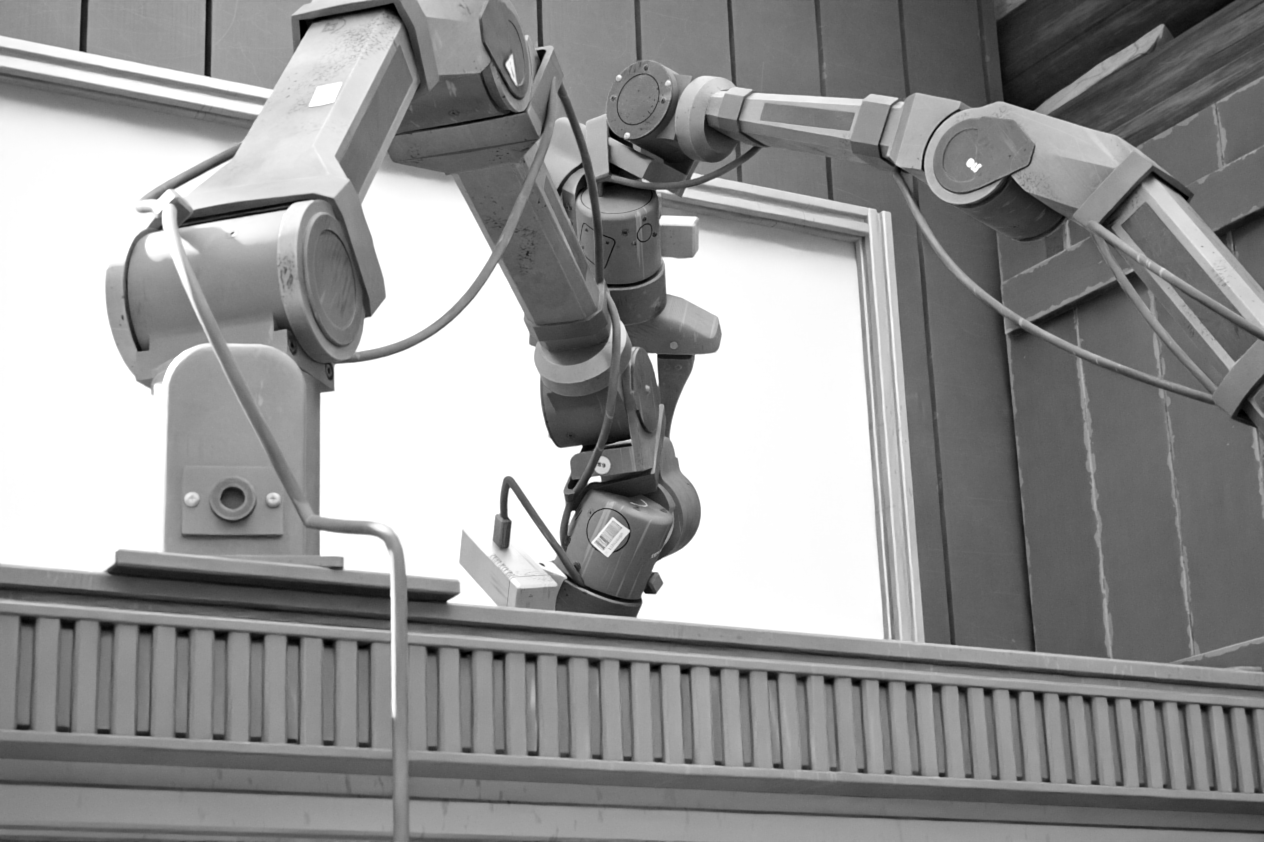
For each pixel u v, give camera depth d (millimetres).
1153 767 903
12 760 728
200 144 2038
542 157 1128
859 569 2274
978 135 1291
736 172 2715
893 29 2917
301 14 1016
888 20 2917
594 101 2636
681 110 1456
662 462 1332
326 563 784
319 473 845
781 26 2819
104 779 741
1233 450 2471
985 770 861
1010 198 1294
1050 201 1271
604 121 1512
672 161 1513
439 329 1050
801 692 833
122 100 2001
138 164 2002
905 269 2811
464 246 2148
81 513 1886
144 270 849
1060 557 2701
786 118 1409
